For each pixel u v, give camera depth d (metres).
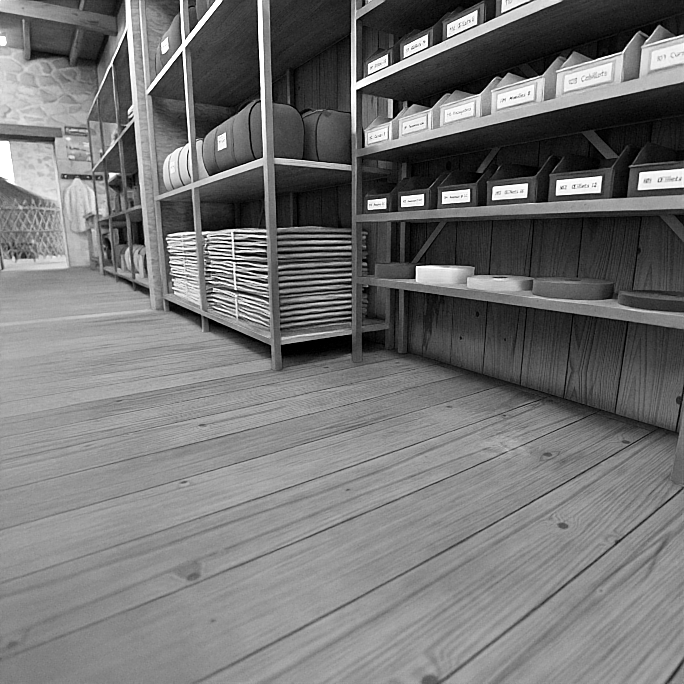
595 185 0.993
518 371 1.538
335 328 1.933
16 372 1.729
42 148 16.558
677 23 1.019
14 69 7.342
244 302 2.059
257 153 1.744
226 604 0.624
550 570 0.682
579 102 0.974
